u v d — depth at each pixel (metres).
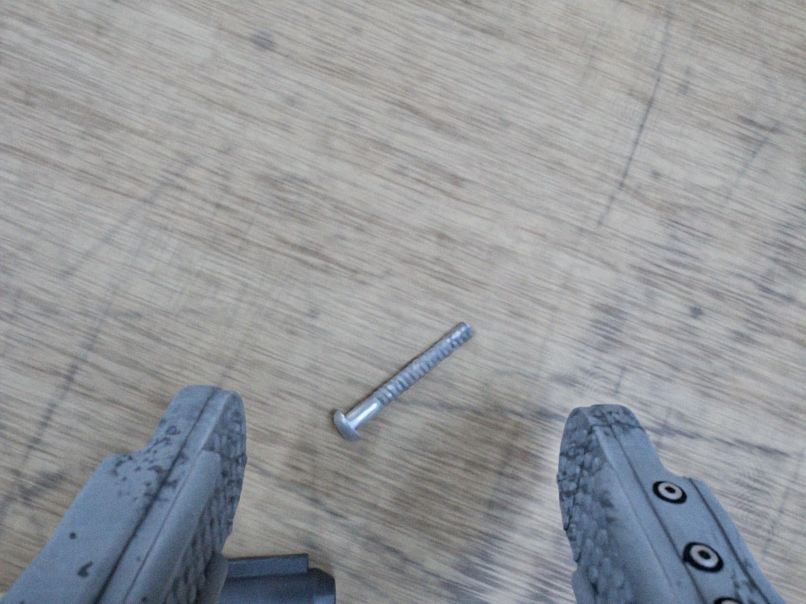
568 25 0.165
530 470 0.151
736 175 0.162
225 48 0.159
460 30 0.163
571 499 0.121
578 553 0.113
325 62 0.160
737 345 0.157
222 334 0.151
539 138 0.161
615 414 0.113
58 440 0.146
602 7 0.166
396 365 0.152
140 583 0.074
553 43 0.164
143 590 0.073
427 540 0.148
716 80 0.165
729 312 0.158
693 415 0.155
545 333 0.155
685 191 0.161
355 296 0.153
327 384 0.151
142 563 0.076
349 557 0.146
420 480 0.149
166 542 0.080
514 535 0.149
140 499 0.085
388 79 0.160
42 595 0.070
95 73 0.156
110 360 0.148
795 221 0.162
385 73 0.160
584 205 0.159
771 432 0.155
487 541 0.148
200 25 0.159
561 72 0.163
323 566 0.146
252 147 0.156
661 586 0.078
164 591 0.076
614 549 0.096
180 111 0.156
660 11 0.167
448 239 0.156
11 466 0.144
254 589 0.134
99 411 0.147
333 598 0.136
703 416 0.155
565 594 0.148
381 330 0.153
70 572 0.073
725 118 0.164
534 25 0.164
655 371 0.155
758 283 0.159
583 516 0.111
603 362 0.155
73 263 0.151
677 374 0.156
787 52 0.167
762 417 0.155
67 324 0.149
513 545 0.149
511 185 0.159
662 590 0.077
